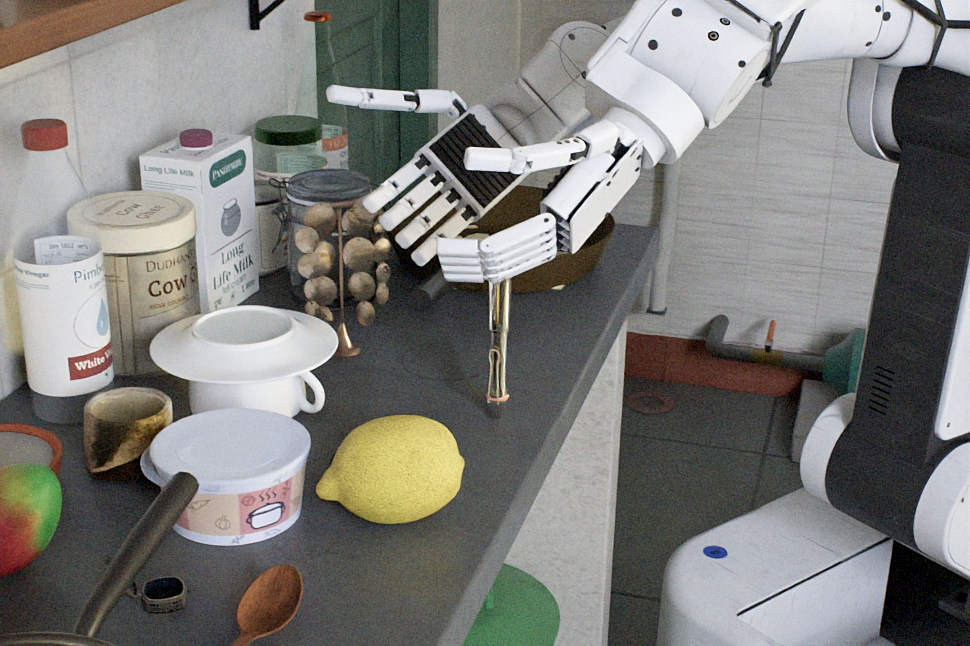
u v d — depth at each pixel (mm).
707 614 1621
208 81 1459
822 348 2938
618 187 1036
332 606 895
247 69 1545
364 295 1238
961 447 1482
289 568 902
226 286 1326
